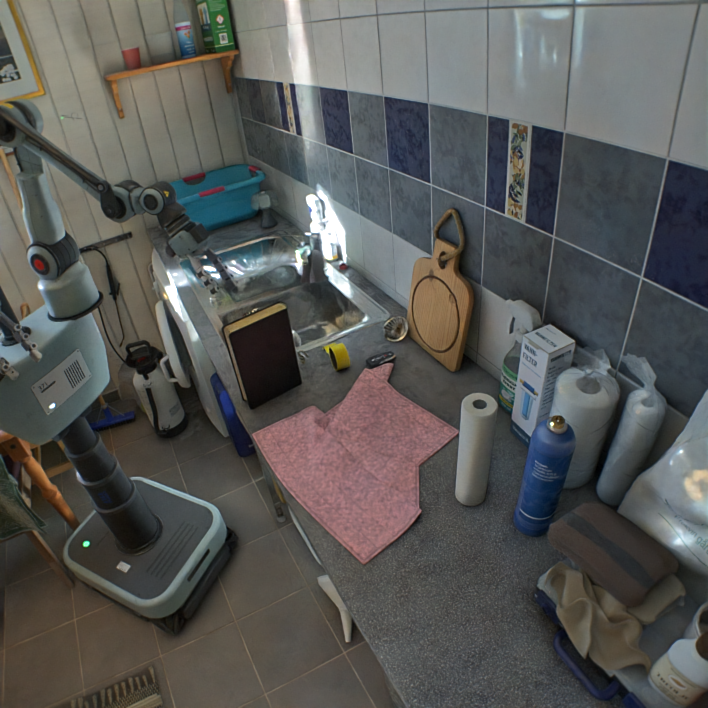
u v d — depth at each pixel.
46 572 1.918
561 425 0.738
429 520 0.941
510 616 0.765
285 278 1.928
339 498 0.999
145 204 1.061
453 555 0.873
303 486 1.036
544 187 0.877
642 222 0.717
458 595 0.809
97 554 1.709
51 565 1.772
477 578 0.830
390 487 0.993
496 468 1.022
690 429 0.709
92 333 1.361
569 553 0.735
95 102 2.027
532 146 0.863
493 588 0.810
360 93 1.319
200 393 2.472
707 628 0.621
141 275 2.544
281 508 2.012
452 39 0.926
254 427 1.203
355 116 1.393
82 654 1.625
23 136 1.009
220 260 1.175
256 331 1.154
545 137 0.827
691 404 0.744
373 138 1.353
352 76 1.320
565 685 0.662
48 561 1.759
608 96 0.682
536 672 0.685
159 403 2.390
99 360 1.393
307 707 1.444
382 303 1.600
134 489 1.636
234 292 1.853
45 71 1.868
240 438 2.293
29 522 1.553
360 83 1.298
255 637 1.654
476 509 0.947
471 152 1.020
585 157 0.768
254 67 1.959
